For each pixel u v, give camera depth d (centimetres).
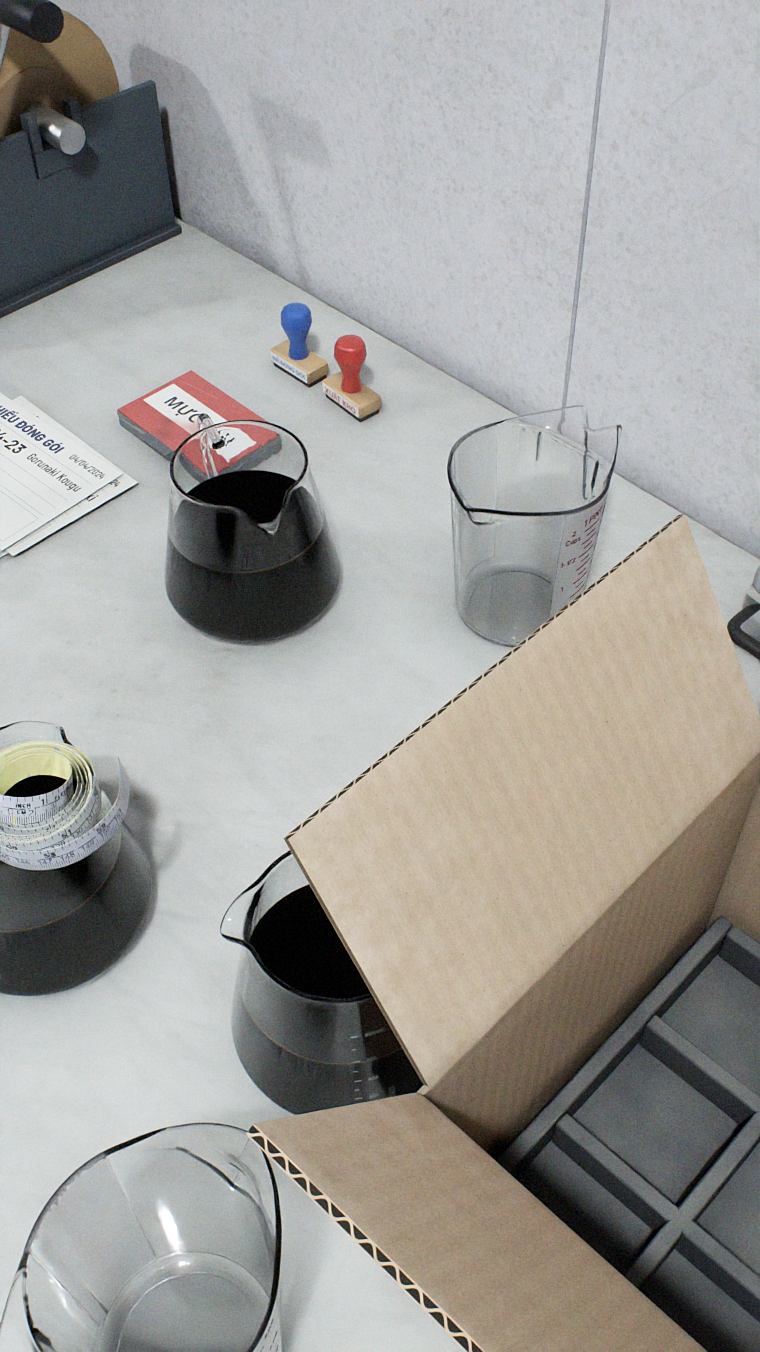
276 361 97.4
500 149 82.0
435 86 83.1
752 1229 52.7
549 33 73.9
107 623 80.2
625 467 89.7
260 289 105.7
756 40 64.4
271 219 105.3
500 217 85.4
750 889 58.7
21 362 99.4
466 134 83.5
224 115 102.2
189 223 115.1
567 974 47.1
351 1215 30.4
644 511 86.5
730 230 72.2
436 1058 42.0
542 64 75.6
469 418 93.6
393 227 94.3
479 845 42.6
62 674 77.4
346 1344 52.2
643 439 86.8
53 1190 56.7
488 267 89.0
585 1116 56.2
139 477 89.7
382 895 40.4
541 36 74.5
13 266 102.7
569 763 44.9
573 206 80.0
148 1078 60.2
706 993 60.1
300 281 107.1
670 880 51.4
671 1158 54.9
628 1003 58.7
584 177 78.1
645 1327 34.8
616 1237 52.7
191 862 68.3
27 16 84.3
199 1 96.5
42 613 80.9
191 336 101.3
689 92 69.1
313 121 94.4
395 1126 37.3
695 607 48.2
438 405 94.7
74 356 99.8
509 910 43.6
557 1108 54.2
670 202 74.2
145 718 75.0
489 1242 33.7
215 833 69.5
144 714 75.2
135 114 102.8
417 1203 33.3
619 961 52.5
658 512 86.4
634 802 46.9
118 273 107.9
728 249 73.0
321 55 89.7
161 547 84.8
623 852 46.7
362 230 97.2
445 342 97.1
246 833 69.5
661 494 88.5
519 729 43.4
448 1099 44.2
